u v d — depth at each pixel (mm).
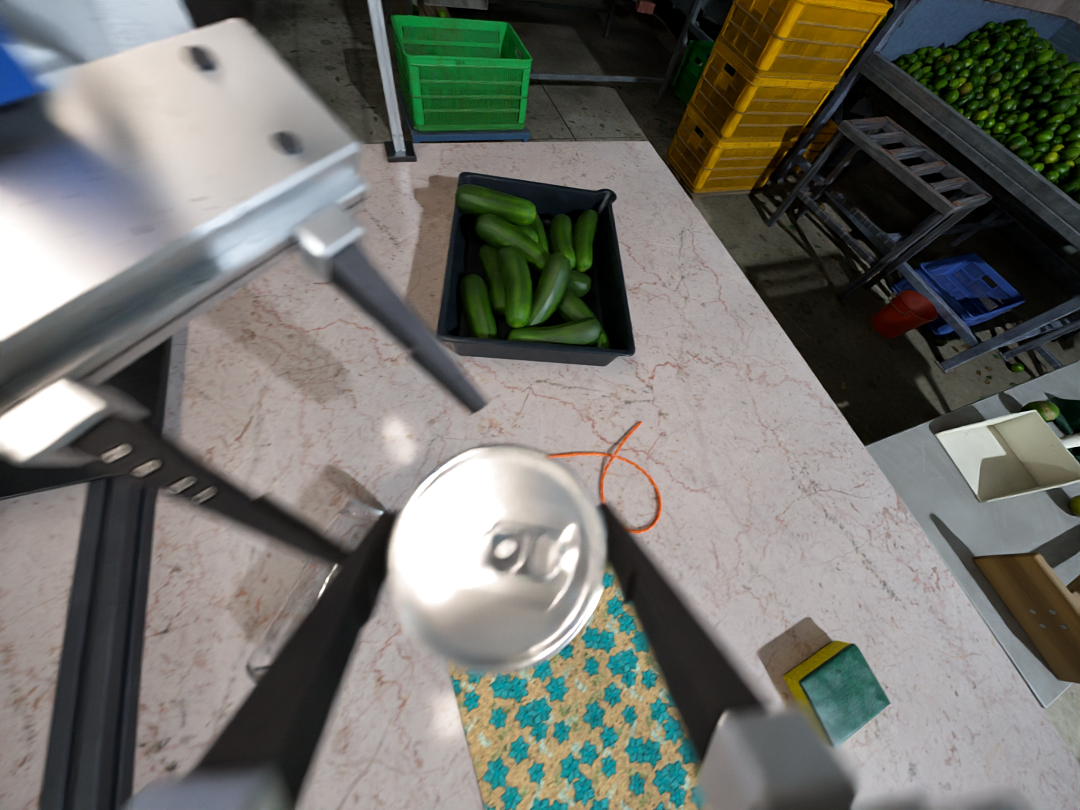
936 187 1613
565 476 107
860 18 1643
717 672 68
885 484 598
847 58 1801
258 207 96
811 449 605
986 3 1879
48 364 79
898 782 415
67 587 374
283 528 96
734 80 1850
